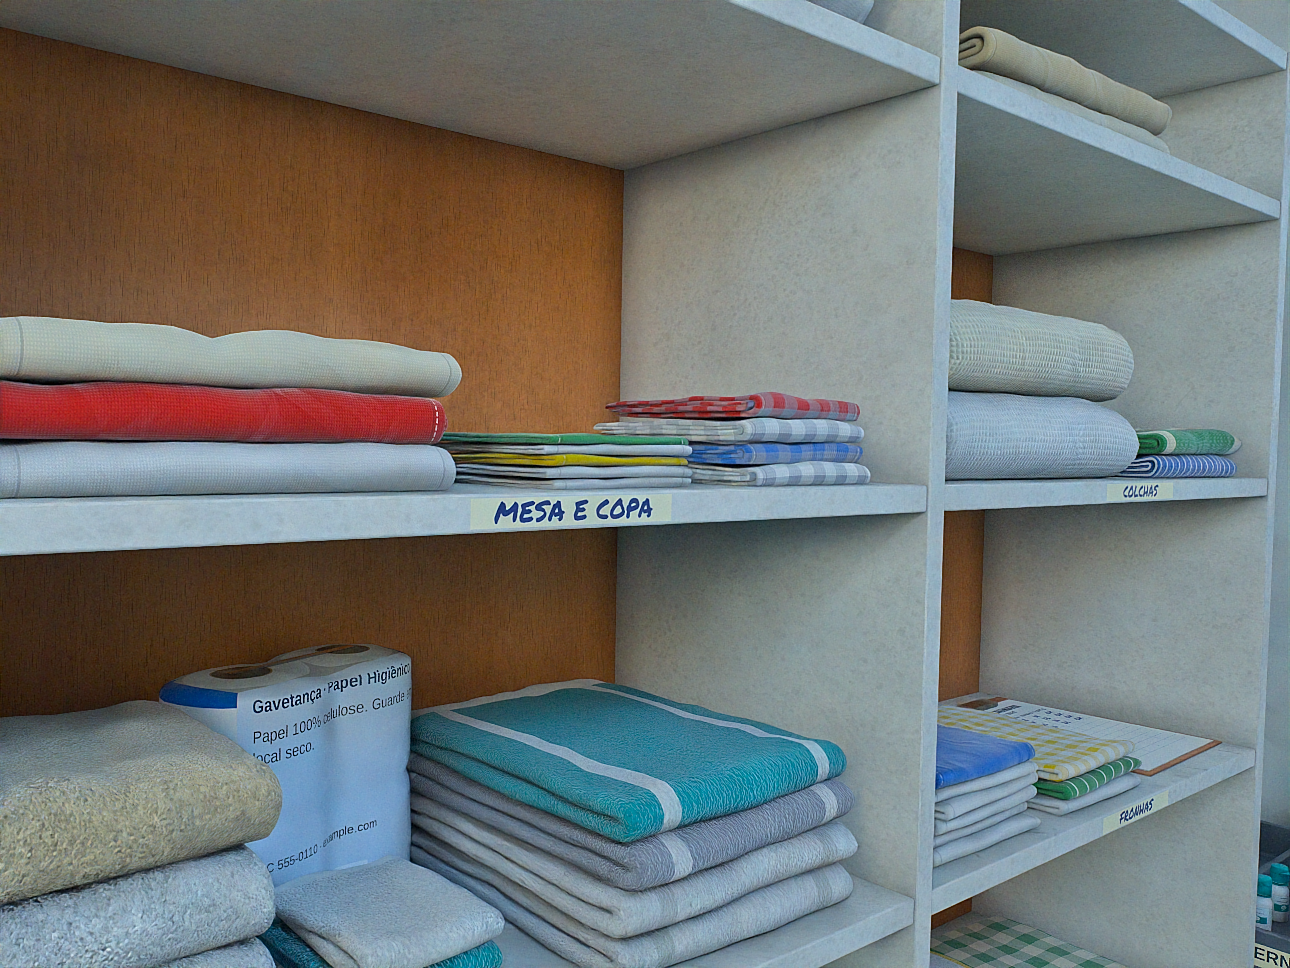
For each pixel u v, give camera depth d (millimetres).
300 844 770
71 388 498
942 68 863
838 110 935
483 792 859
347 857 826
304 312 937
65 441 501
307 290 938
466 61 831
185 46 810
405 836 878
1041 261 1573
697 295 1078
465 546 1054
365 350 586
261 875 569
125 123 837
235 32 780
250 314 907
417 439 610
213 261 885
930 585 885
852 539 938
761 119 965
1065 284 1546
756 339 1019
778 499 763
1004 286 1618
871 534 922
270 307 917
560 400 1120
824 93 891
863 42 800
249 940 587
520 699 1011
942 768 967
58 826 494
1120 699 1496
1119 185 1181
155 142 852
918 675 889
